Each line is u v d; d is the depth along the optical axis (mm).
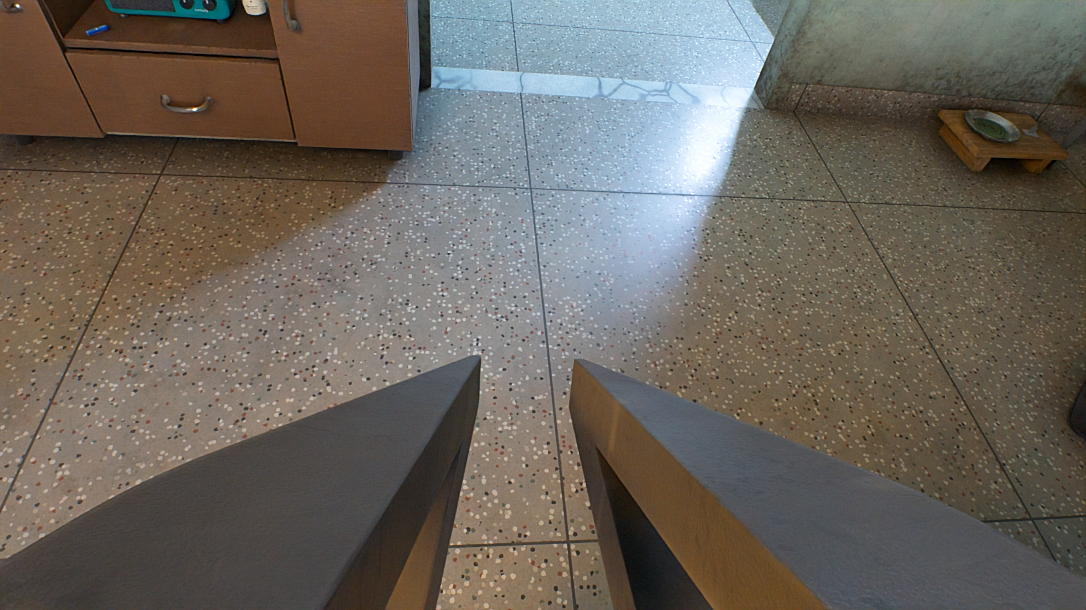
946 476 1187
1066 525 1148
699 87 2027
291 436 58
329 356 1199
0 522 935
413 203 1506
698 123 1886
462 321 1292
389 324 1265
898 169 1857
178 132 1439
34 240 1295
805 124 1958
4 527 931
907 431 1245
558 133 1765
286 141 1506
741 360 1312
